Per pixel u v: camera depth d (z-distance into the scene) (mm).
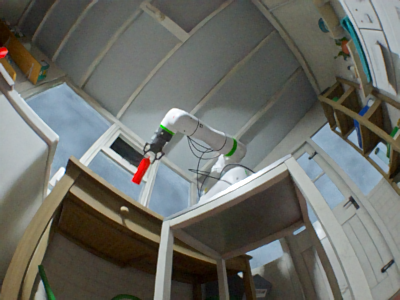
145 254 615
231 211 481
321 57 1179
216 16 1416
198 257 631
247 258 860
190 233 542
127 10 1246
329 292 637
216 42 1550
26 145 295
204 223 510
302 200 437
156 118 1816
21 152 271
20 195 269
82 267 568
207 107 1847
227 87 1779
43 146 348
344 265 140
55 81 1170
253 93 1844
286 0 894
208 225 517
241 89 1808
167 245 417
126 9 1238
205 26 1458
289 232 540
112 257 667
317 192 270
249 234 565
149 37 1433
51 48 1201
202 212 439
